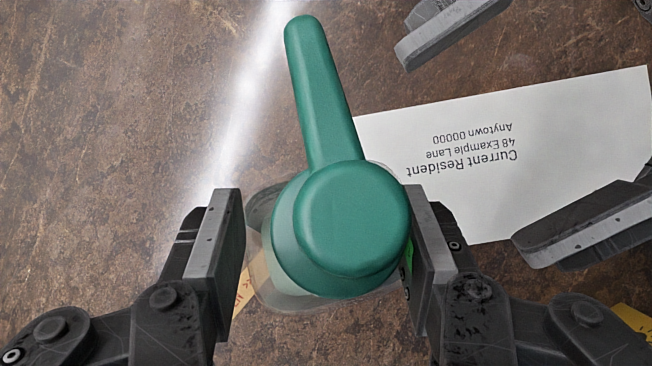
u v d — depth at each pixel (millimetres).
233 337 320
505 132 289
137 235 325
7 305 338
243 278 316
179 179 320
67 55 326
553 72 290
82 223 329
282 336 316
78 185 328
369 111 304
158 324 74
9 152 333
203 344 73
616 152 285
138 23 319
